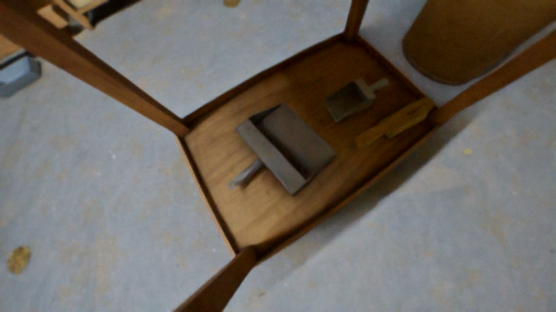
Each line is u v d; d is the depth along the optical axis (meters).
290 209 0.506
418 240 0.596
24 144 0.784
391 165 0.504
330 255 0.595
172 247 0.617
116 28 1.035
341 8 0.994
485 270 0.552
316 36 0.920
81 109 0.836
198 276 0.585
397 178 0.669
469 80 0.774
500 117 0.737
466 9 0.535
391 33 0.917
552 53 0.262
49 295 0.569
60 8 1.077
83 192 0.693
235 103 0.622
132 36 0.998
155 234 0.633
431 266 0.567
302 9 1.000
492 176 0.654
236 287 0.286
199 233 0.631
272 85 0.641
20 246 0.625
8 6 0.177
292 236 0.472
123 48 0.967
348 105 0.600
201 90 0.833
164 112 0.457
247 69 0.861
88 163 0.736
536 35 0.901
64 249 0.621
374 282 0.561
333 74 0.648
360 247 0.599
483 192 0.636
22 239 0.636
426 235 0.600
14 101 0.882
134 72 0.898
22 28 0.195
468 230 0.596
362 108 0.579
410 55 0.822
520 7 0.448
